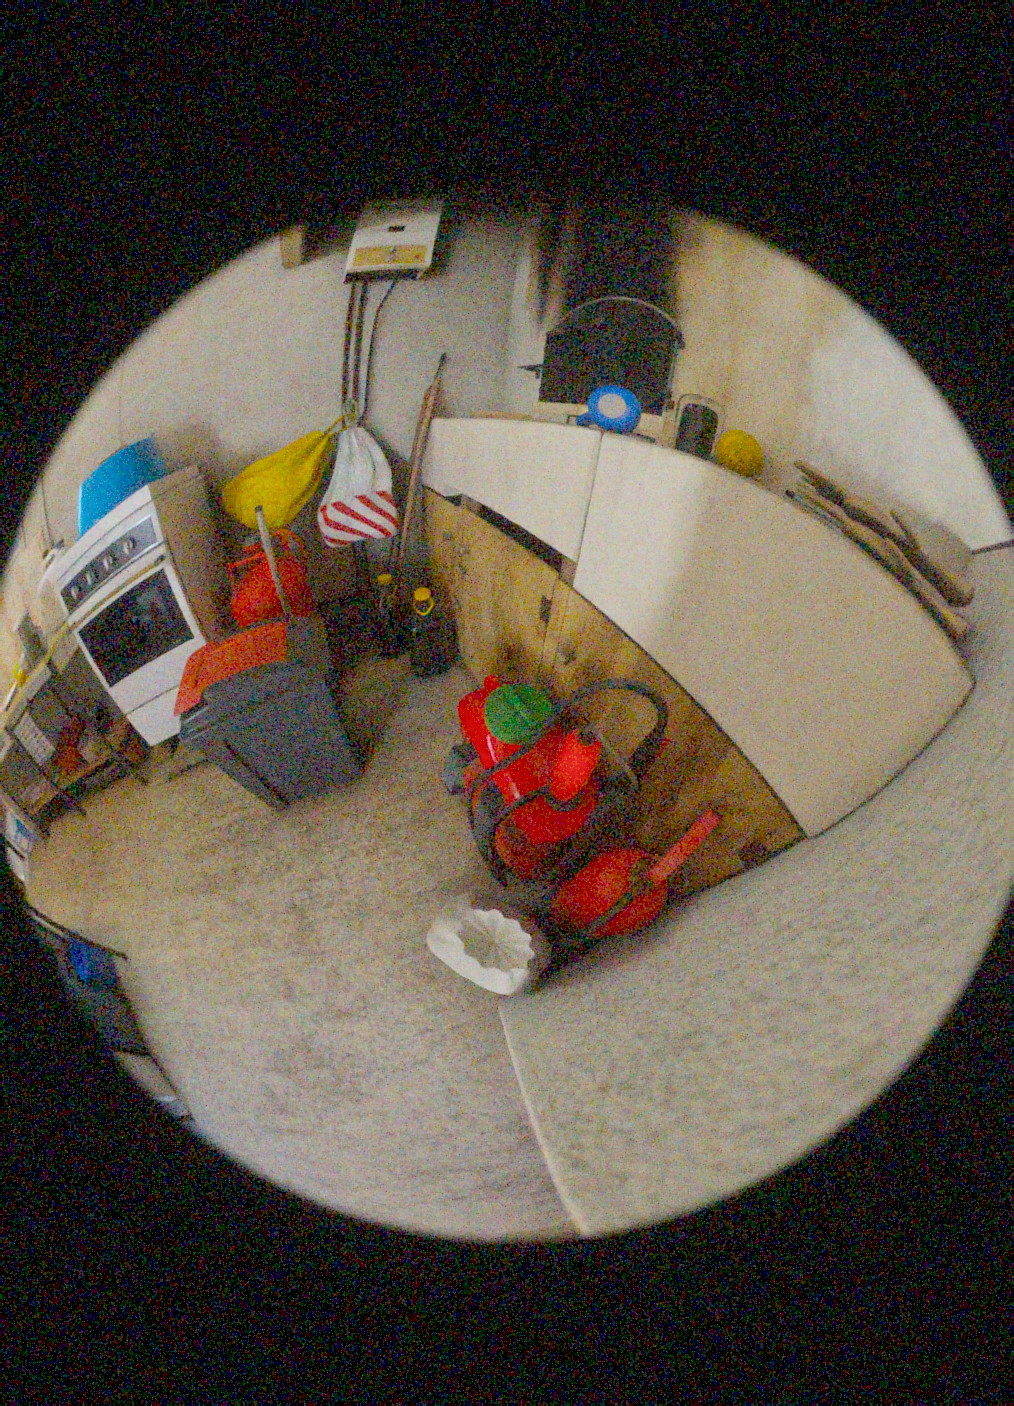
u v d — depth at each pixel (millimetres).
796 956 113
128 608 563
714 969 185
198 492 558
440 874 791
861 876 117
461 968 430
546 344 614
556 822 536
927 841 65
